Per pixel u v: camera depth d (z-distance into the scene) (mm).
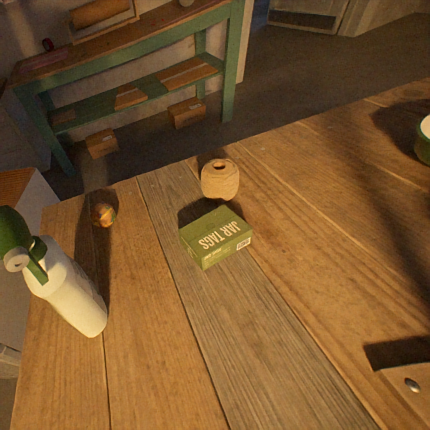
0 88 1941
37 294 289
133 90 2081
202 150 1994
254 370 329
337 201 457
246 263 417
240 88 2505
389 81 1969
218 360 343
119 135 2537
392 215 421
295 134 600
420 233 395
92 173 2189
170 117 2362
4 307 826
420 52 2104
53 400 364
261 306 371
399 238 396
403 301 346
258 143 611
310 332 342
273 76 2480
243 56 2422
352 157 514
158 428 318
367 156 508
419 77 1915
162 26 1611
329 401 301
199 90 2518
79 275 348
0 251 230
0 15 1897
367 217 426
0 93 1905
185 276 426
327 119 607
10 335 843
